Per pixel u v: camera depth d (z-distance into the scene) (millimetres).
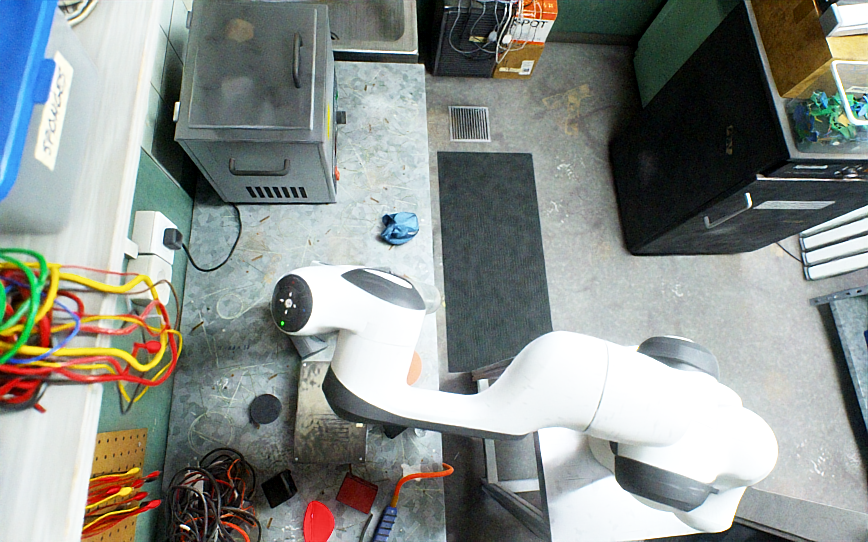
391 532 1004
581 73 2471
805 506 1182
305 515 985
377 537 979
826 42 1215
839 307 2091
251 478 1005
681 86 1766
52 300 366
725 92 1544
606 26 2421
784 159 1352
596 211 2238
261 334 1095
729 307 2165
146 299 864
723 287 2192
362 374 541
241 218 1172
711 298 2169
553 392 506
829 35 1203
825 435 2035
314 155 961
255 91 913
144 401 919
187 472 996
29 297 348
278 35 957
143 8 494
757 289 2208
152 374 952
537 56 2261
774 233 1931
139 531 895
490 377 1636
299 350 1042
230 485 957
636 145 2074
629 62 2527
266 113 902
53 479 361
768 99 1371
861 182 1473
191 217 1161
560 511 1096
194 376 1053
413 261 1187
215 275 1124
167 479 988
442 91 2344
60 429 372
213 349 1074
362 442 989
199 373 1056
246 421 1037
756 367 2093
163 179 1010
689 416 500
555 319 2058
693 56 1697
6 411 371
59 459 366
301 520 992
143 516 910
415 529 1010
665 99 1864
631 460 569
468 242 2118
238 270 1133
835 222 2156
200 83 906
